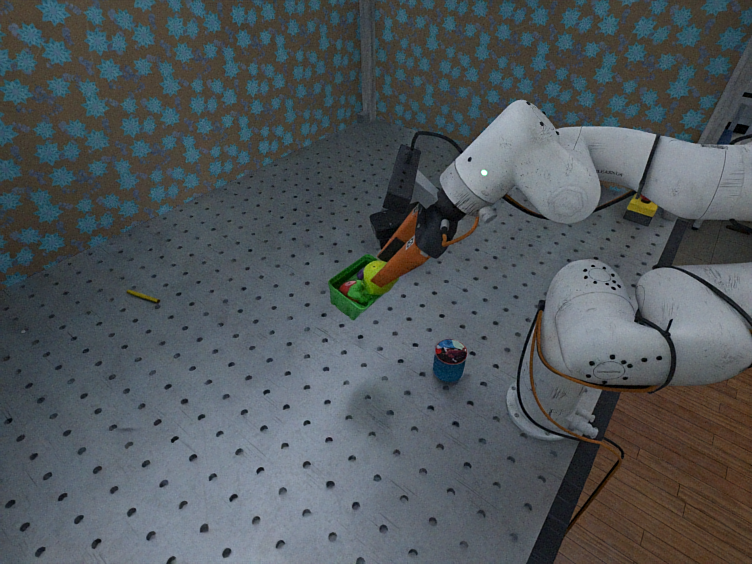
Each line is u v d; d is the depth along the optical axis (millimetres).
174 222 1192
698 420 1669
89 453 694
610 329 487
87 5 899
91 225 1082
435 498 646
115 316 922
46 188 972
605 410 764
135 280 1010
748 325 523
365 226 1185
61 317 919
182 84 1122
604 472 1513
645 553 1325
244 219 1206
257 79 1296
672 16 1046
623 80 1177
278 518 623
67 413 747
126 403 763
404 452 699
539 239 1146
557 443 713
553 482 665
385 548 595
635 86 1167
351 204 1270
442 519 624
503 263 1068
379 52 1598
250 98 1303
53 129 938
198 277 1019
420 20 1437
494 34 1318
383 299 968
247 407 759
